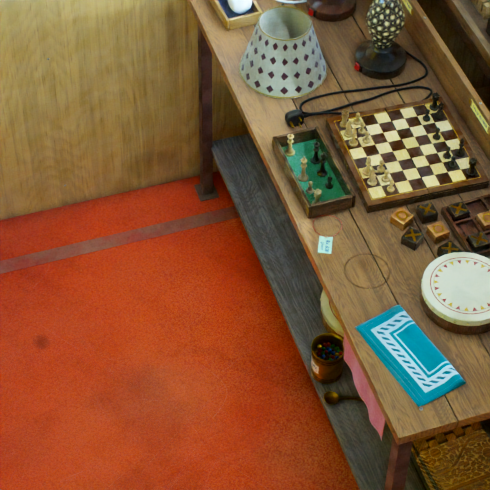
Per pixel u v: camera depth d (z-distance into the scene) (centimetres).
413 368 280.9
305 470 350.2
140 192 415.9
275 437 356.8
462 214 306.9
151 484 345.8
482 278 292.1
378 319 289.4
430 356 282.4
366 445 332.6
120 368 370.3
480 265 294.6
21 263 394.5
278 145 319.4
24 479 345.4
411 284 296.7
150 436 355.6
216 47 349.0
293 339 379.2
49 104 380.4
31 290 387.9
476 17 353.3
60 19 360.9
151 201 413.5
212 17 357.3
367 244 304.5
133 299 387.0
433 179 315.7
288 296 364.0
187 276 393.5
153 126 400.0
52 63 370.5
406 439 270.7
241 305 386.9
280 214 384.5
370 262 300.7
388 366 281.2
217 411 361.8
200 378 368.9
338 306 291.8
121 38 372.6
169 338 377.9
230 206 413.2
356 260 300.9
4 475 346.0
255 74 336.3
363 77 343.1
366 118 329.1
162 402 363.1
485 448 325.4
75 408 360.8
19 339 375.8
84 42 369.1
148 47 378.1
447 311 285.5
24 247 398.9
